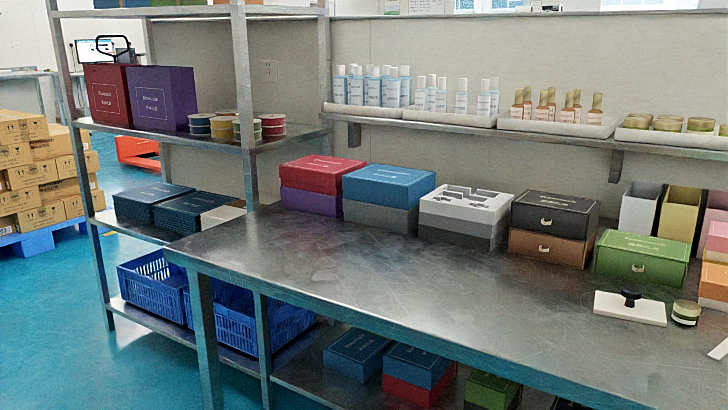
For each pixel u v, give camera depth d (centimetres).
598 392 78.5
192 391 196.9
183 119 184.2
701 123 121.9
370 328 100.0
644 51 132.6
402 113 153.9
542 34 144.6
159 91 181.3
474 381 145.5
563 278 112.3
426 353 158.8
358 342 176.1
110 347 224.4
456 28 157.2
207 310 137.4
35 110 667.2
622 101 138.3
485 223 124.2
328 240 133.2
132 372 208.0
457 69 160.5
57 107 676.7
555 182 153.5
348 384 165.6
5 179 300.7
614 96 139.1
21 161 301.7
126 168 511.4
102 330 237.1
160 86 180.3
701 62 126.8
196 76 223.9
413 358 156.4
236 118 172.5
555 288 108.0
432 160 173.5
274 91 202.5
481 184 166.3
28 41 647.3
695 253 124.0
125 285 228.3
